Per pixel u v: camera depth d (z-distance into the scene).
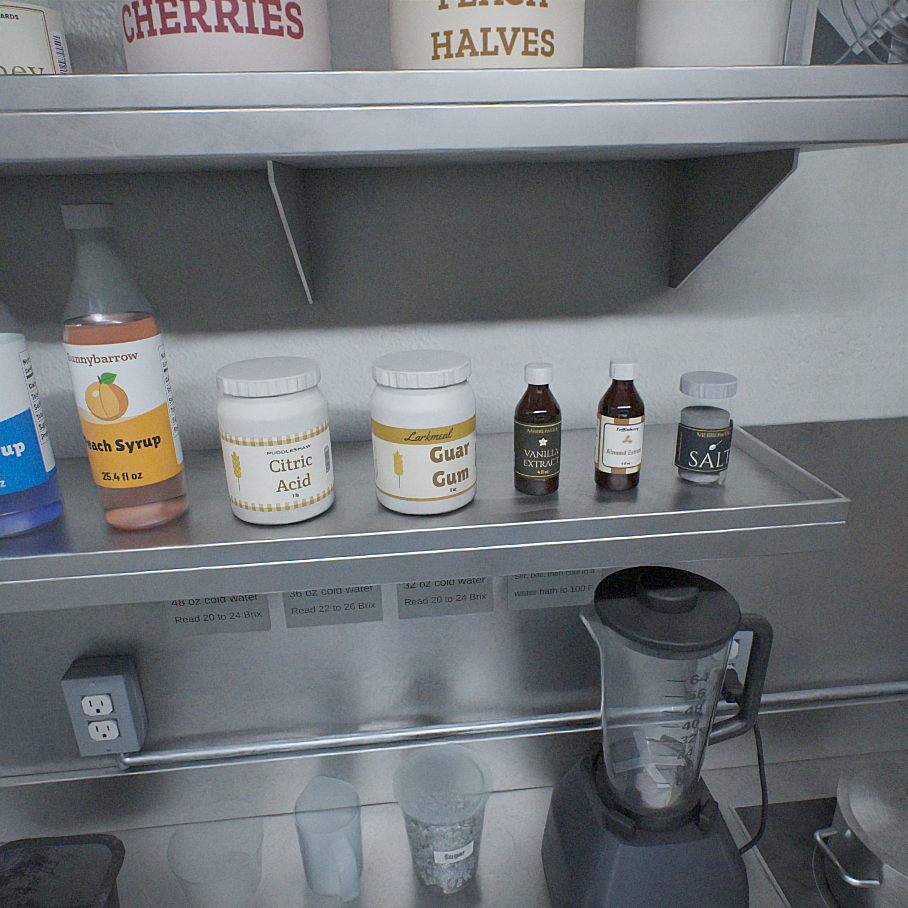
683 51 0.546
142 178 0.704
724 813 0.971
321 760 0.962
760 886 0.870
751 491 0.662
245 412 0.583
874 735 1.053
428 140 0.462
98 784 0.938
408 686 0.954
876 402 0.877
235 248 0.736
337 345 0.783
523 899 0.862
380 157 0.509
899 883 0.755
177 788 0.954
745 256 0.795
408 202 0.738
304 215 0.709
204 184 0.712
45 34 0.518
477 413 0.828
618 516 0.577
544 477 0.654
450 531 0.565
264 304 0.759
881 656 1.021
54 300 0.736
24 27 0.507
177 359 0.770
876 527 0.940
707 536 0.592
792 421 0.874
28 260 0.720
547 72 0.455
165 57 0.490
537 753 0.997
